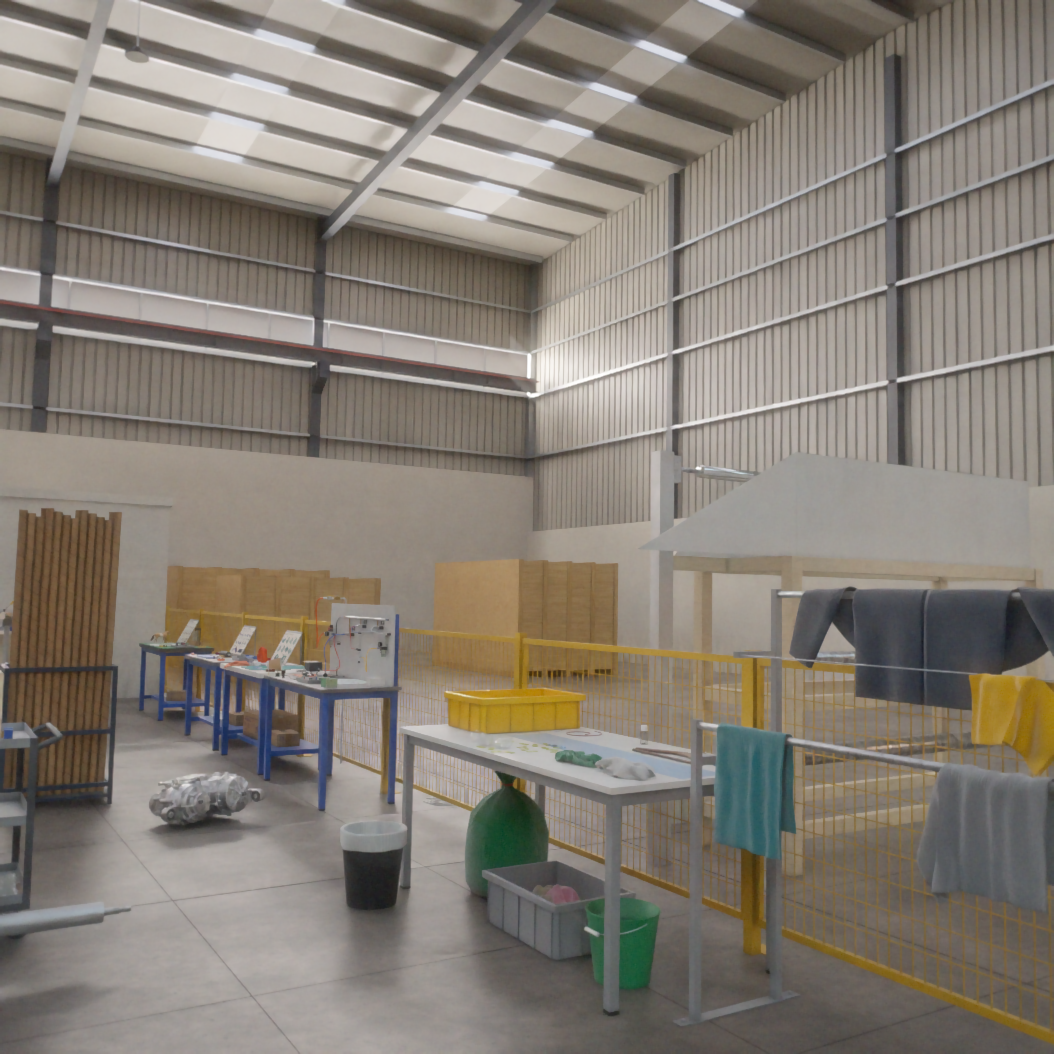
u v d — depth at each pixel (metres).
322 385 24.321
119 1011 3.446
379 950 4.090
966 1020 3.495
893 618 3.269
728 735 3.365
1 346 21.105
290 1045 3.212
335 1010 3.490
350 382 25.106
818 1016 3.511
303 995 3.616
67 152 20.186
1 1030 3.278
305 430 24.437
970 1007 3.275
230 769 8.215
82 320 21.497
